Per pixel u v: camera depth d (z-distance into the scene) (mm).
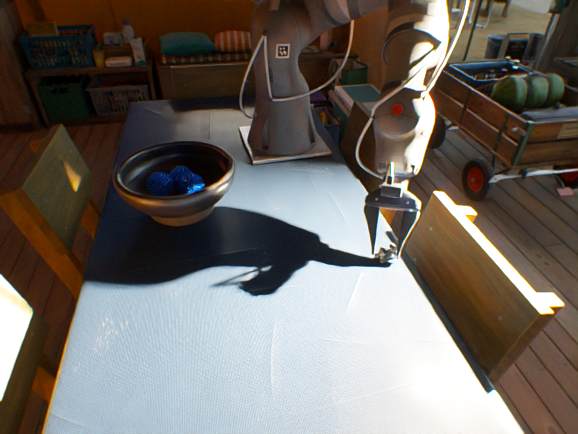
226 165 1069
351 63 3231
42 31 2992
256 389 672
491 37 4852
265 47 1085
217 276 879
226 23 3460
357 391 670
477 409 645
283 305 816
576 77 3595
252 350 732
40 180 1055
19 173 2682
